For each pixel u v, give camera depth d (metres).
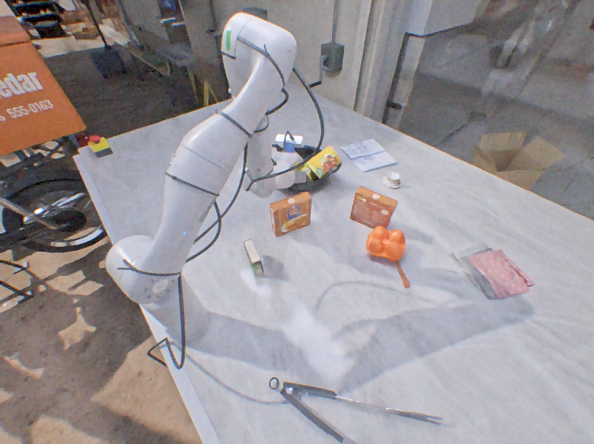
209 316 0.687
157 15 3.453
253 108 0.407
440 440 0.516
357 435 0.522
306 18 1.725
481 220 0.907
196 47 2.478
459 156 2.721
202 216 0.439
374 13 1.380
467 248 0.807
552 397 0.562
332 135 1.293
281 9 1.844
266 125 0.544
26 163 1.420
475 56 2.081
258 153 0.566
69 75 4.380
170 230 0.408
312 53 1.832
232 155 0.421
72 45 5.570
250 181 0.657
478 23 1.790
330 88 1.868
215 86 2.810
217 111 0.396
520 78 3.117
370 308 0.698
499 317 0.679
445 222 0.902
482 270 0.746
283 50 0.391
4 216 1.481
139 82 4.149
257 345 0.637
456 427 0.529
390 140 1.258
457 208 0.947
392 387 0.576
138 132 1.327
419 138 2.282
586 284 0.740
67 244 1.804
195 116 1.439
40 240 1.681
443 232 0.872
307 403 0.558
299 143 0.790
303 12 1.719
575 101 3.570
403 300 0.712
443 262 0.793
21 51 1.055
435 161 1.141
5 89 1.084
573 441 0.513
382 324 0.669
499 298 0.714
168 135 1.305
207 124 0.395
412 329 0.660
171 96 3.474
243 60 0.398
